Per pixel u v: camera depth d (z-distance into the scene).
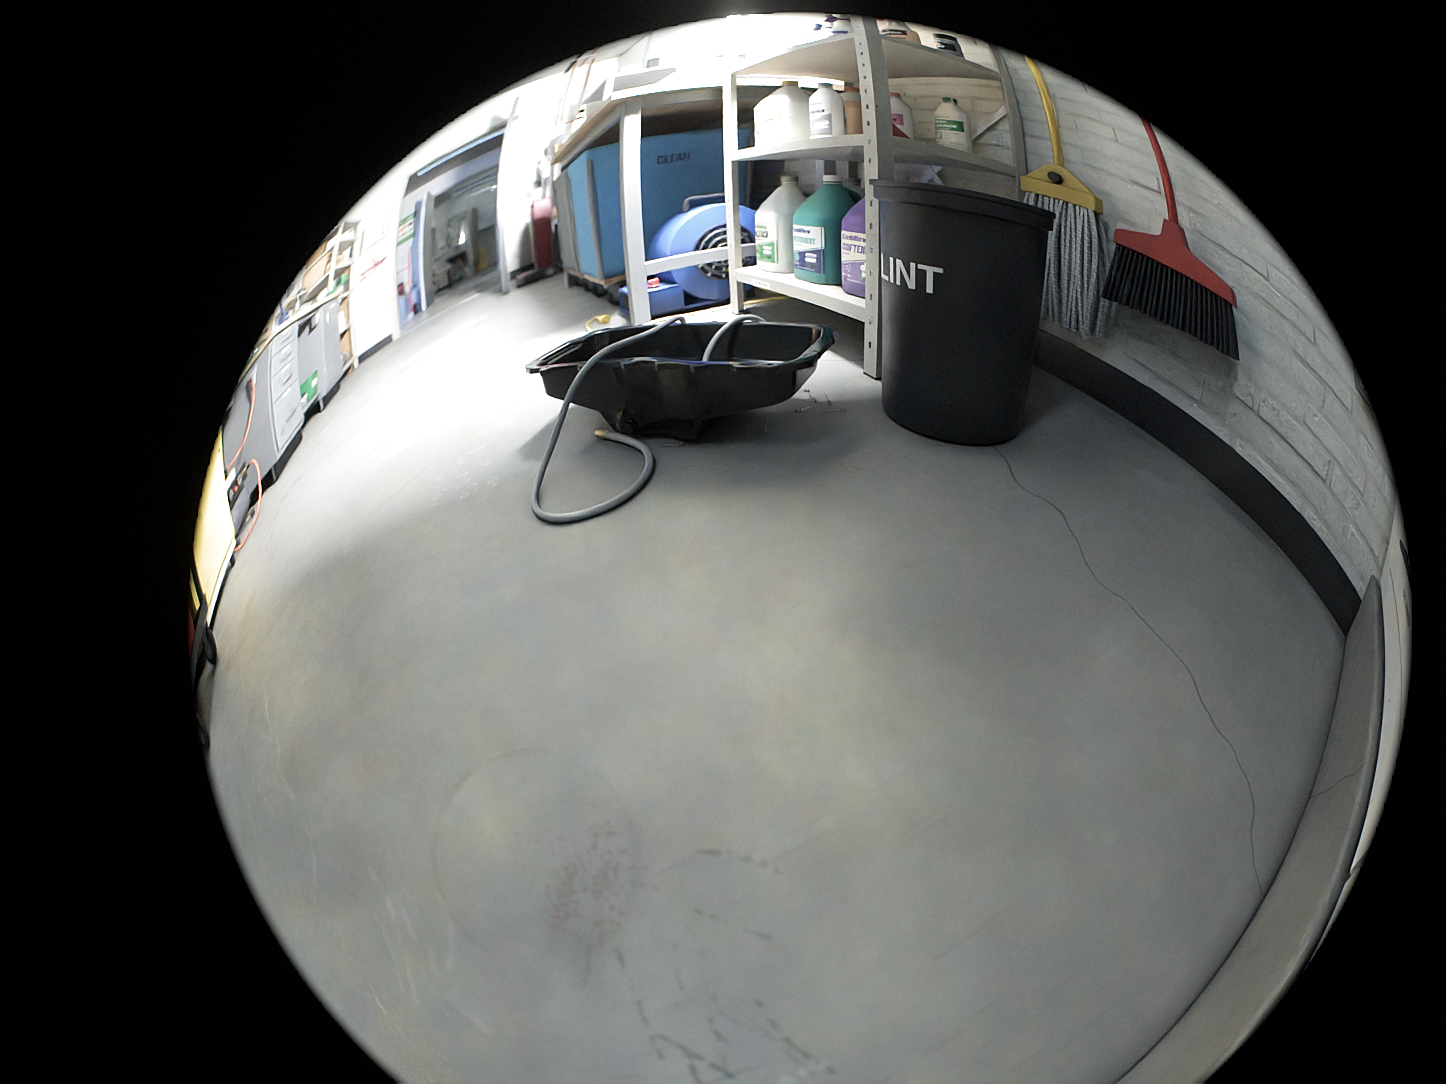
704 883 0.374
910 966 0.324
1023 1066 0.245
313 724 0.442
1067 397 0.950
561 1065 0.246
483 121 1.290
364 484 0.863
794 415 0.845
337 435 1.242
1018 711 0.469
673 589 0.582
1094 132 0.417
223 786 0.277
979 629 0.536
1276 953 0.139
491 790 0.418
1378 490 0.269
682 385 0.707
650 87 0.613
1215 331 0.530
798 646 0.527
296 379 1.192
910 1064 0.265
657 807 0.417
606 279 1.414
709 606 0.564
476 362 1.336
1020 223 0.491
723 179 1.308
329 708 0.463
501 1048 0.241
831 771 0.439
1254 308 0.433
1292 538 0.608
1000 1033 0.273
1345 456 0.365
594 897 0.360
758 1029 0.292
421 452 0.907
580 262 1.578
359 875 0.324
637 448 0.775
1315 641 0.497
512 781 0.426
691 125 1.367
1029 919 0.339
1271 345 0.449
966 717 0.468
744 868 0.383
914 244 0.573
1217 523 0.680
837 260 0.962
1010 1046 0.262
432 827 0.384
